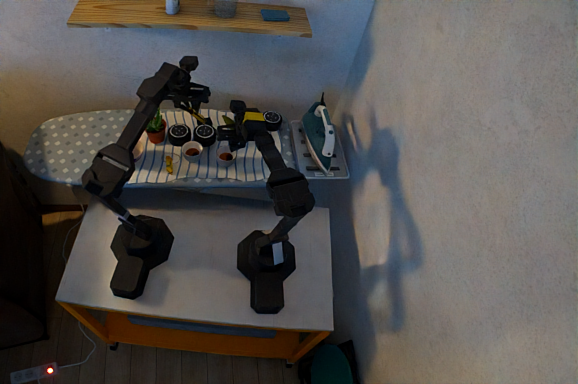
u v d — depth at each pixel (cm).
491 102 69.8
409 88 101.8
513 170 64.4
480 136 73.5
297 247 129.4
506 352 64.0
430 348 89.9
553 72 54.3
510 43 63.5
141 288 109.8
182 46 127.4
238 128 111.3
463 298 78.2
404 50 103.7
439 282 87.7
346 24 128.5
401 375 103.7
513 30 62.5
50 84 130.5
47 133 124.7
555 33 53.2
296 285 120.9
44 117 143.3
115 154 83.5
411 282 100.8
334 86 153.0
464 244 78.7
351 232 146.2
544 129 57.0
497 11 66.1
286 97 154.9
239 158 133.4
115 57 126.3
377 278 122.4
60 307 169.3
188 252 120.9
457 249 81.1
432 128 91.2
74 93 136.2
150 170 123.4
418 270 97.4
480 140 73.6
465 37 76.6
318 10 122.5
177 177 123.6
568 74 51.4
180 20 103.8
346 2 121.0
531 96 59.5
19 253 136.2
